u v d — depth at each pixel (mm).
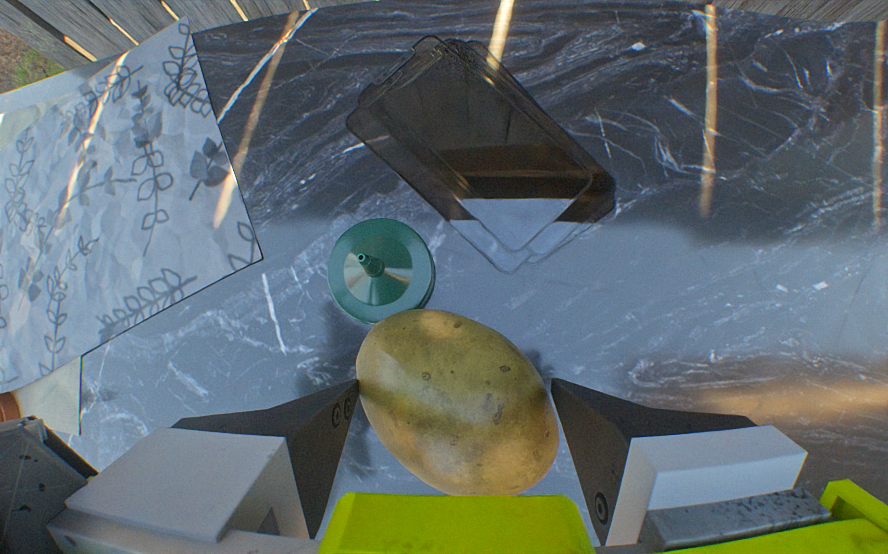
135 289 201
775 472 57
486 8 198
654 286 176
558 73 190
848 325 162
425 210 190
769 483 57
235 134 204
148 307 198
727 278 172
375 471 181
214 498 57
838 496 54
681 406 169
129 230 205
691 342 172
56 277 207
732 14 184
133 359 198
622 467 72
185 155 205
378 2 204
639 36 188
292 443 79
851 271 164
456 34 198
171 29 217
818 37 177
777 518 52
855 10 498
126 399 197
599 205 181
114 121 213
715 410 167
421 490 178
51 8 519
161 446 72
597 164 183
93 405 199
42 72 1224
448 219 187
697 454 61
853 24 175
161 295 198
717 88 181
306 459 86
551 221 181
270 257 195
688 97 182
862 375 159
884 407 155
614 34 189
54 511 51
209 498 57
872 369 158
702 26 185
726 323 171
